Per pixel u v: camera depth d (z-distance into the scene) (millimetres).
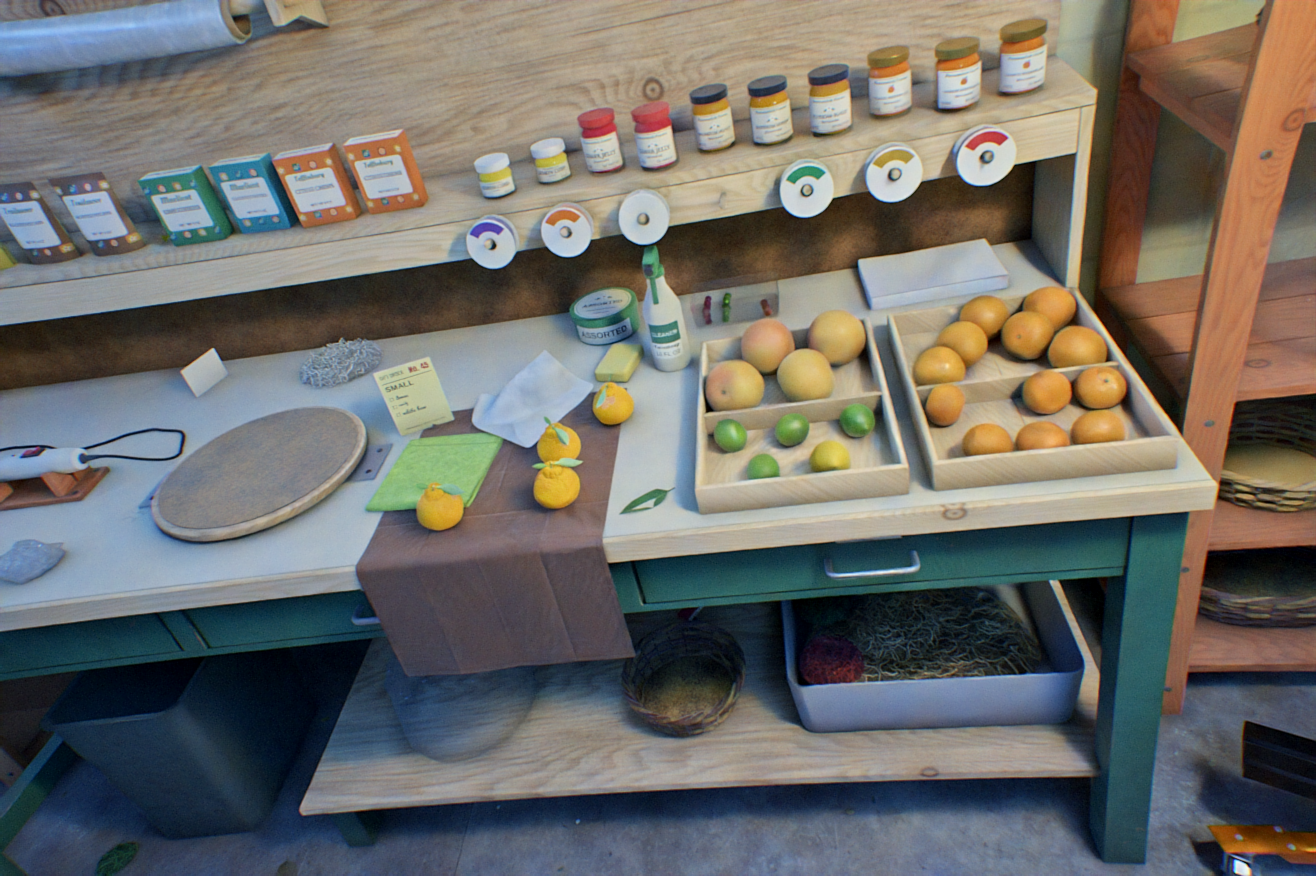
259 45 1664
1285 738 1560
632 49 1612
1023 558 1300
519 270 1879
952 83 1427
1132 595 1313
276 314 1988
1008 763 1619
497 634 1415
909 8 1546
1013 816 1771
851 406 1350
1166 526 1238
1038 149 1456
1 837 2046
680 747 1772
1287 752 1547
